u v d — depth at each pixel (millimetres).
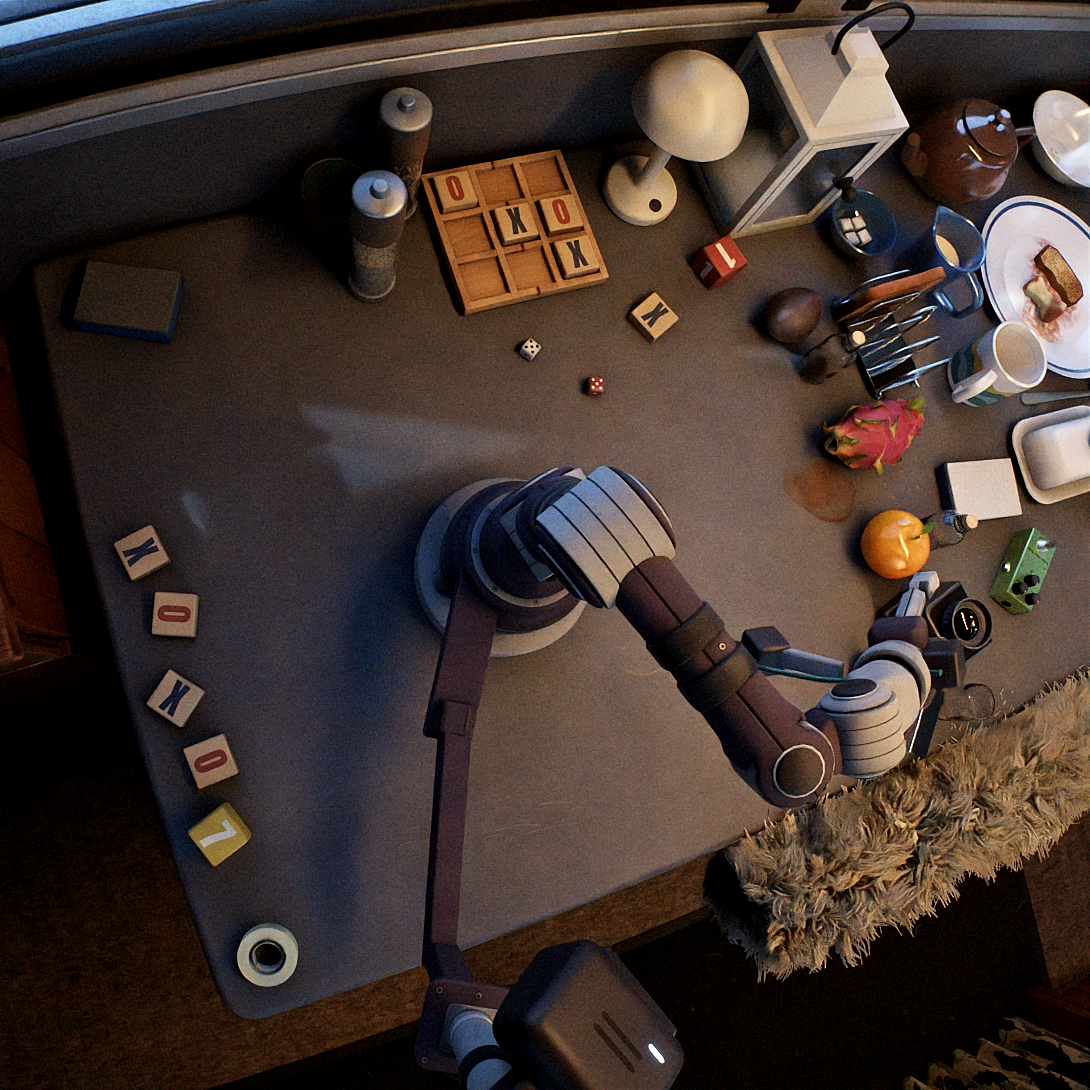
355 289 887
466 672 740
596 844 866
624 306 959
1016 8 896
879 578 975
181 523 830
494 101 849
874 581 974
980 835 871
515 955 1555
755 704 426
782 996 1638
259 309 876
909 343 1033
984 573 1007
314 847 811
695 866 1648
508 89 835
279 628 835
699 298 981
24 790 1424
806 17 837
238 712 816
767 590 944
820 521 970
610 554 423
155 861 1453
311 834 813
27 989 1371
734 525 947
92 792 1448
